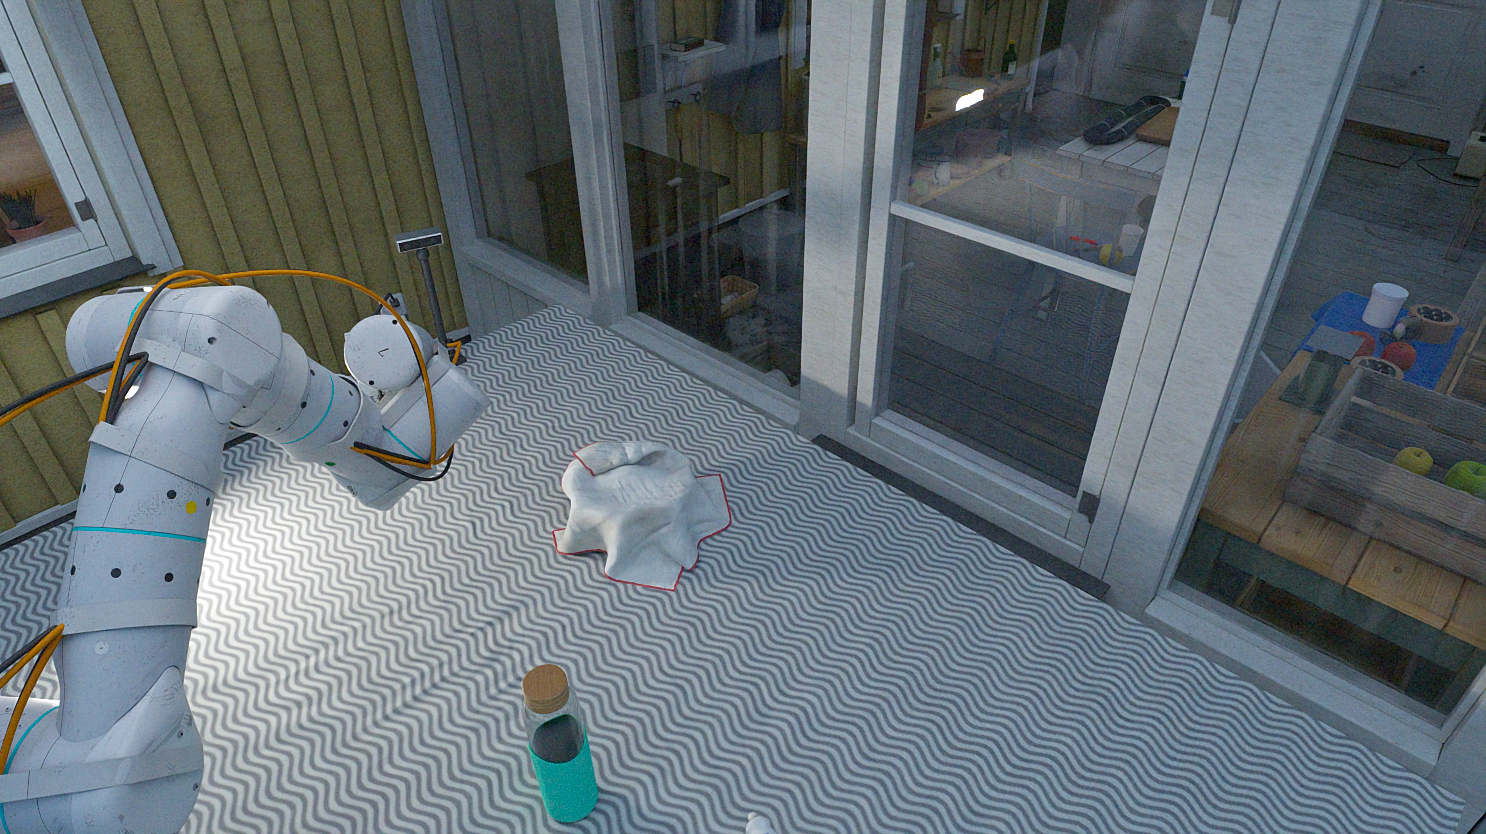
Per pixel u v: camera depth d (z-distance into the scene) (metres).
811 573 1.442
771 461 1.674
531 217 2.986
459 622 1.366
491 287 2.857
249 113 2.317
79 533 0.741
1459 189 4.745
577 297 2.565
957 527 1.525
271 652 1.321
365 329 1.140
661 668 1.294
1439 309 2.036
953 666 1.290
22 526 2.302
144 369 0.800
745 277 3.956
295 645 1.331
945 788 1.135
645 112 3.158
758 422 1.773
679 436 1.739
